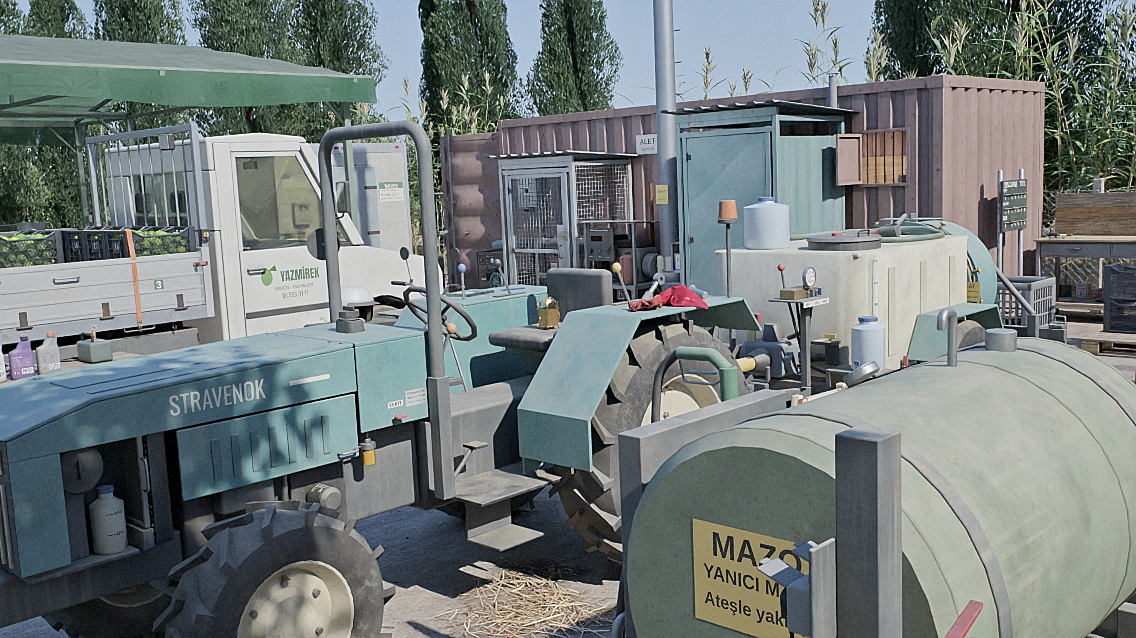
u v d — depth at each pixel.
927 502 2.027
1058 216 11.635
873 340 5.848
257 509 3.445
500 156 12.532
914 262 6.470
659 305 4.534
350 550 3.465
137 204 9.220
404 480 4.274
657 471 2.372
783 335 6.424
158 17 21.135
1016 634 2.079
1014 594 2.081
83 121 18.056
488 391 4.817
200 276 8.105
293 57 22.570
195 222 8.399
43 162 20.292
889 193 10.406
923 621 1.935
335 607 3.528
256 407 3.621
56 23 19.797
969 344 6.555
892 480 1.759
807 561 1.916
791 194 9.964
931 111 10.013
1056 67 15.116
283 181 15.712
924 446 2.188
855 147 10.488
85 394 3.284
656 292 12.599
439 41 23.188
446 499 4.411
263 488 3.721
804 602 1.792
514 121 13.880
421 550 5.127
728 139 10.087
